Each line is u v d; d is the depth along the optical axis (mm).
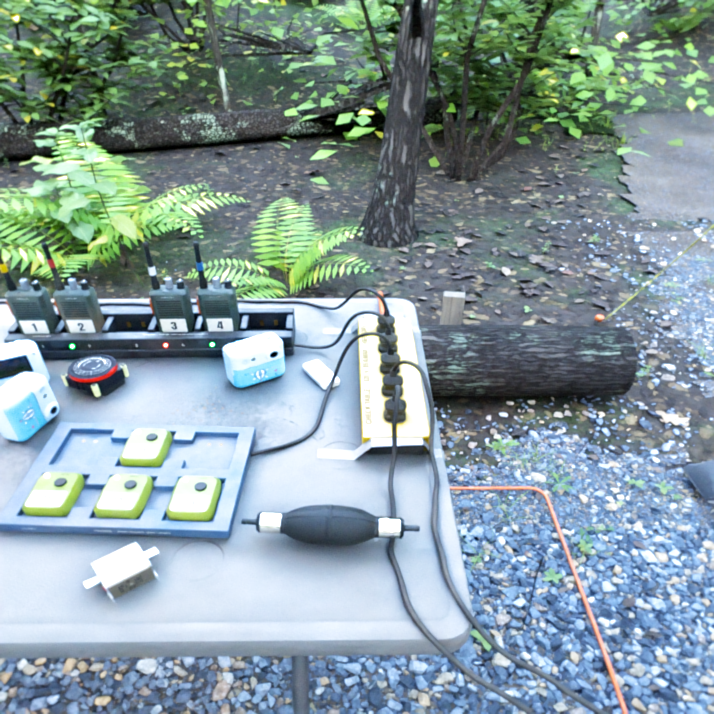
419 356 1083
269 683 1290
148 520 757
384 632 659
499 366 1889
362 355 1027
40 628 662
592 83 3492
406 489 827
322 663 1322
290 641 654
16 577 714
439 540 751
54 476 804
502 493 1727
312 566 727
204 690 1281
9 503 779
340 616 674
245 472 839
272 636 656
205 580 711
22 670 1312
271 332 1061
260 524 735
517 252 2983
